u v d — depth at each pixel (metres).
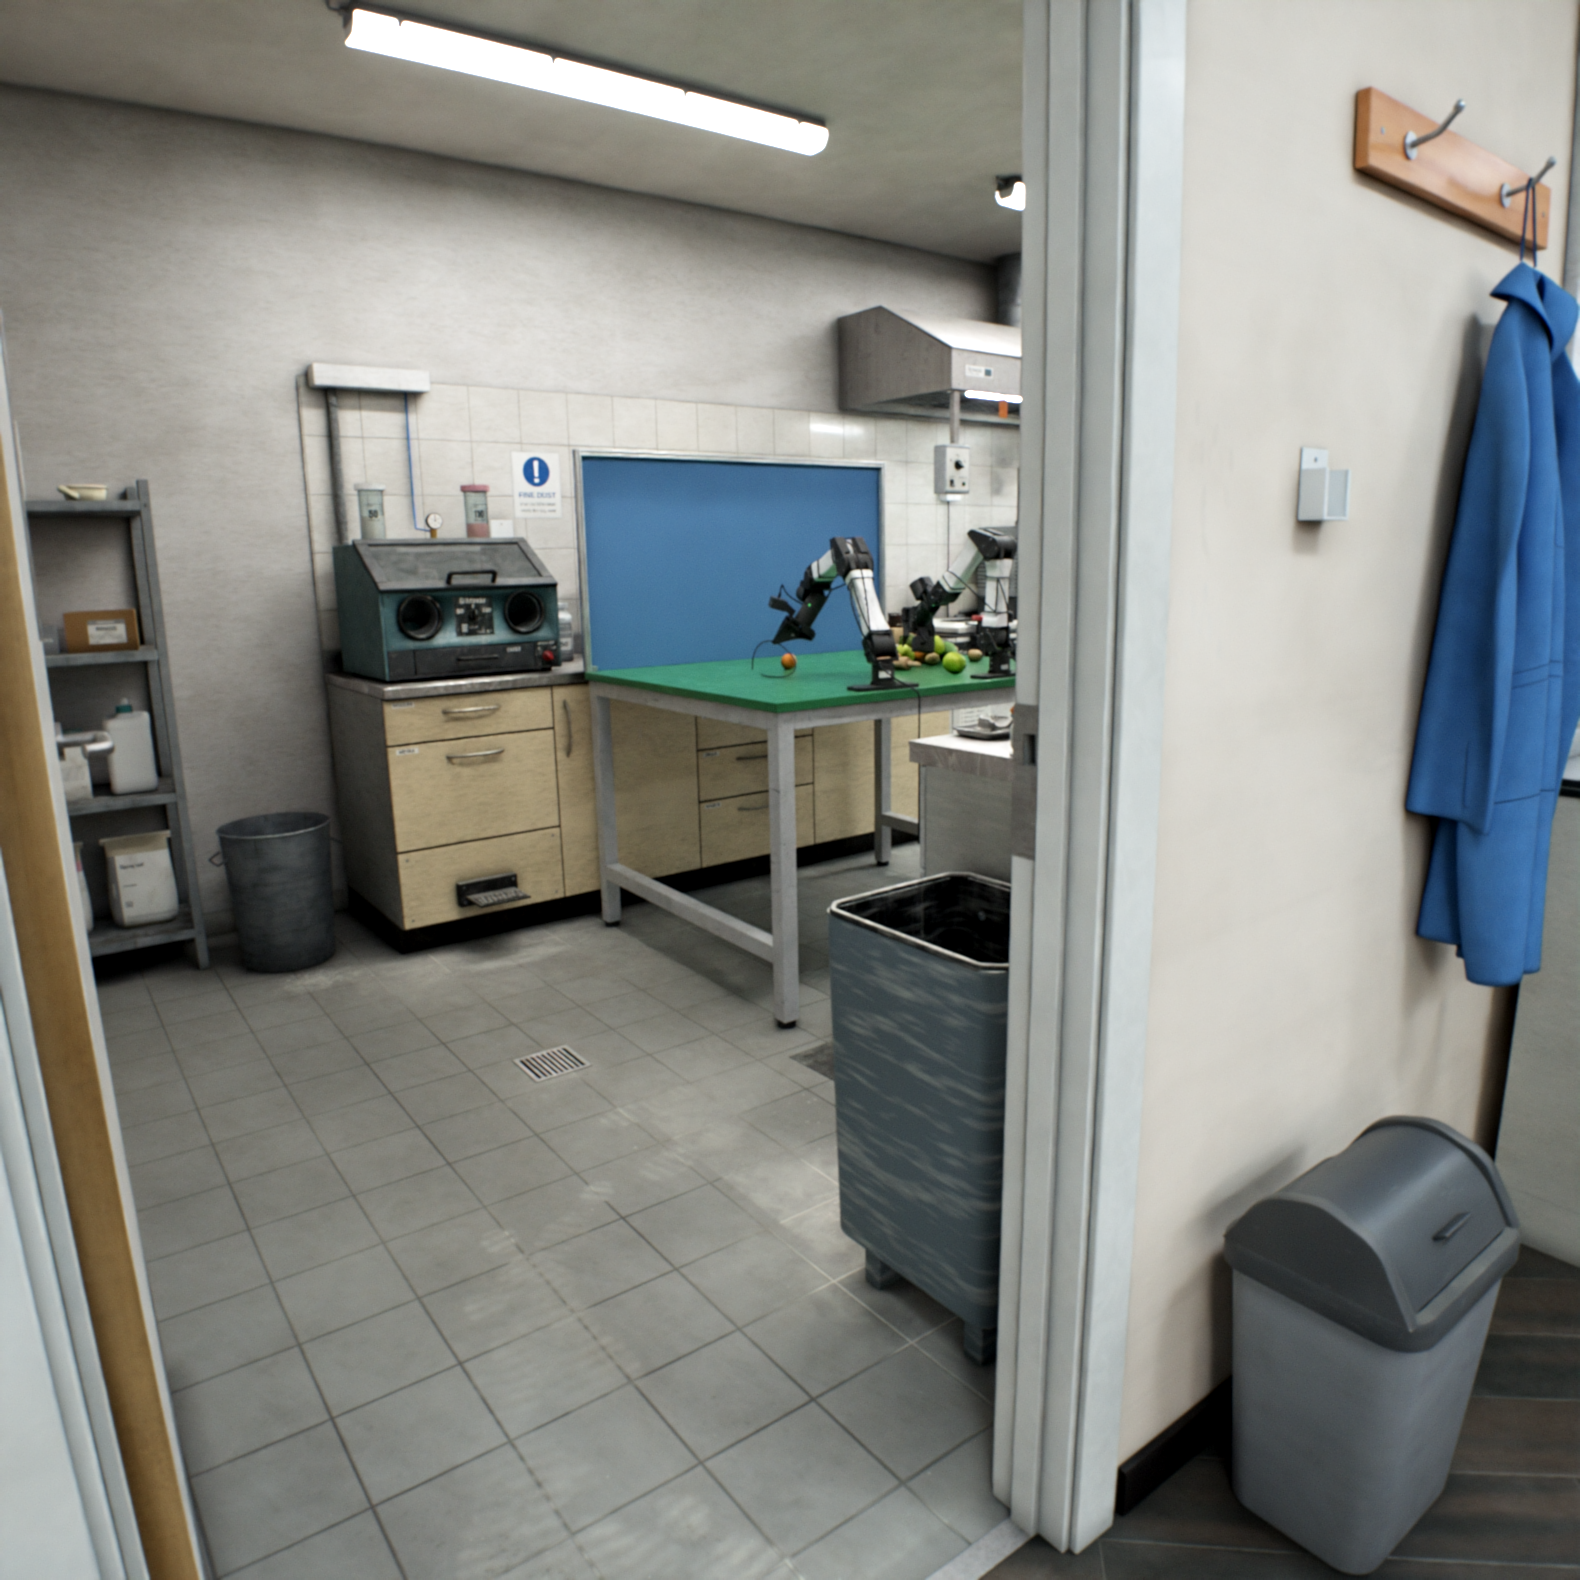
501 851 3.624
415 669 3.434
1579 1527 1.327
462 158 3.849
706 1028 2.945
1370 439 1.369
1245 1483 1.385
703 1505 1.426
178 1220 2.080
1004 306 5.339
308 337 3.659
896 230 4.859
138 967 3.456
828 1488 1.450
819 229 4.825
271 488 3.666
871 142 3.804
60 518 3.312
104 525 3.387
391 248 3.772
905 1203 1.701
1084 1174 1.228
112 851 3.362
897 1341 1.734
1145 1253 1.337
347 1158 2.309
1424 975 1.725
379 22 2.741
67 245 3.205
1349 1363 1.228
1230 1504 1.400
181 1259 1.958
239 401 3.564
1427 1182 1.299
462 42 2.873
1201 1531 1.361
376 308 3.775
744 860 4.319
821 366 4.946
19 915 0.691
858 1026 1.728
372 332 3.780
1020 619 1.193
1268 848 1.362
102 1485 0.662
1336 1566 1.291
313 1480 1.466
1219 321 1.142
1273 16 1.125
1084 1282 1.263
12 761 0.676
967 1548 1.348
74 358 3.266
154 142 3.295
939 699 3.060
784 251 4.735
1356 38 1.227
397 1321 1.795
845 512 4.154
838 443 5.058
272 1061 2.776
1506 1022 2.000
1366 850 1.530
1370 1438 1.226
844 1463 1.492
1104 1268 1.260
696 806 4.061
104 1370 0.760
